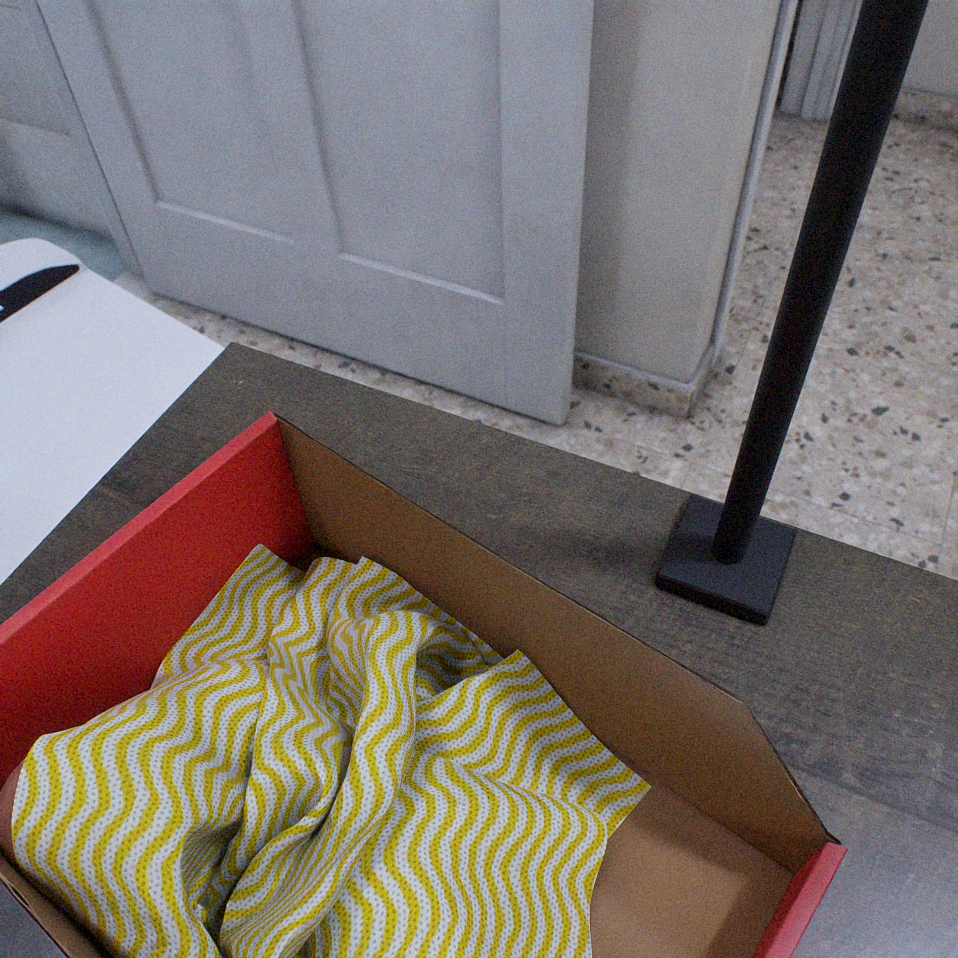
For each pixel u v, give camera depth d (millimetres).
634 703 370
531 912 351
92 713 409
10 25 1620
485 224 1314
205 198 1560
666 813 394
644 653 337
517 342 1440
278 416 420
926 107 2122
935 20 1993
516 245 1297
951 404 1551
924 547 1361
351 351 1660
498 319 1423
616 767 407
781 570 462
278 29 1215
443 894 327
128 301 1096
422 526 389
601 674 371
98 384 1009
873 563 477
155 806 310
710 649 448
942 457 1475
